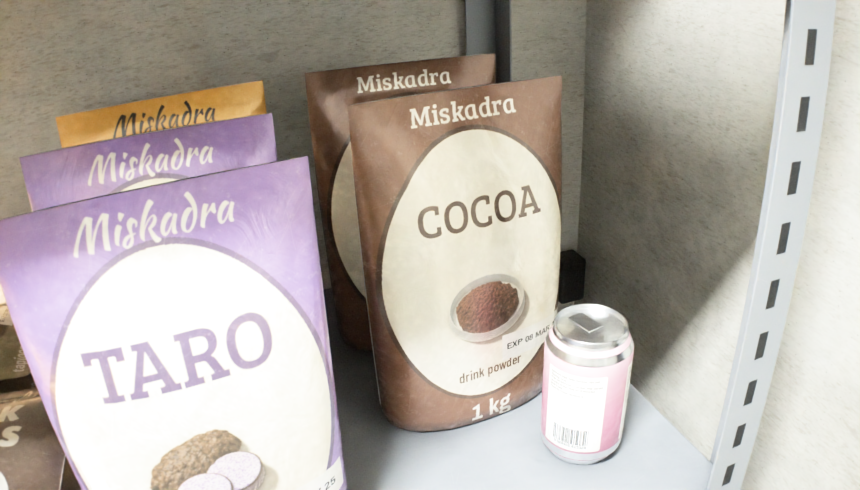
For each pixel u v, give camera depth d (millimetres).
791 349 572
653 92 697
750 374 424
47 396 333
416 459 533
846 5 441
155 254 335
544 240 534
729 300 645
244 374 359
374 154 471
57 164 409
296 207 364
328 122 584
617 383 480
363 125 464
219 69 663
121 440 338
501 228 513
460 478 513
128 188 426
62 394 330
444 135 487
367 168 472
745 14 546
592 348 468
